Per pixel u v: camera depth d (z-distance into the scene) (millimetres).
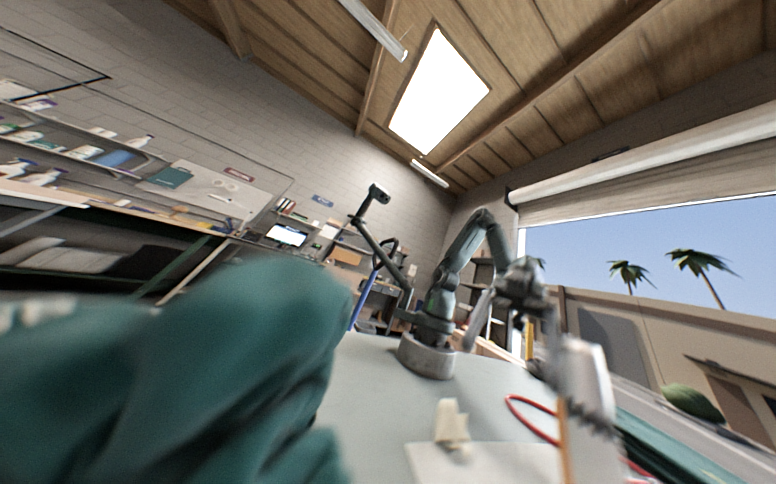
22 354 92
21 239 2446
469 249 532
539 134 3642
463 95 3648
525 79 2920
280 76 4225
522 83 2977
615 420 453
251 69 3993
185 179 3029
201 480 88
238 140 3554
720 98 2273
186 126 3261
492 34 2589
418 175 5790
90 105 2889
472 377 462
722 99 2256
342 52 3417
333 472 112
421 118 4418
